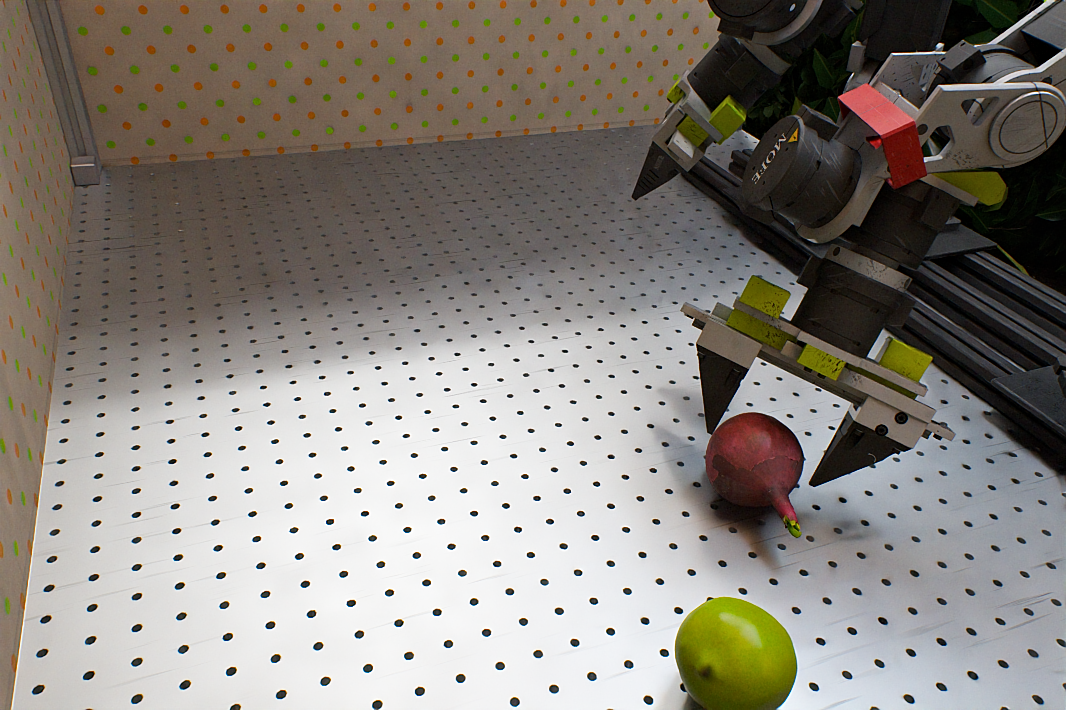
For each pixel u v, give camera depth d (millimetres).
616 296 895
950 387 788
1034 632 558
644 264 960
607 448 685
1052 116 492
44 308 735
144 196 1029
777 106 2586
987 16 1944
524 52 1221
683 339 831
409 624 532
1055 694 521
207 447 659
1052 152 2247
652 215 1073
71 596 537
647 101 1342
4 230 645
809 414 740
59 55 985
